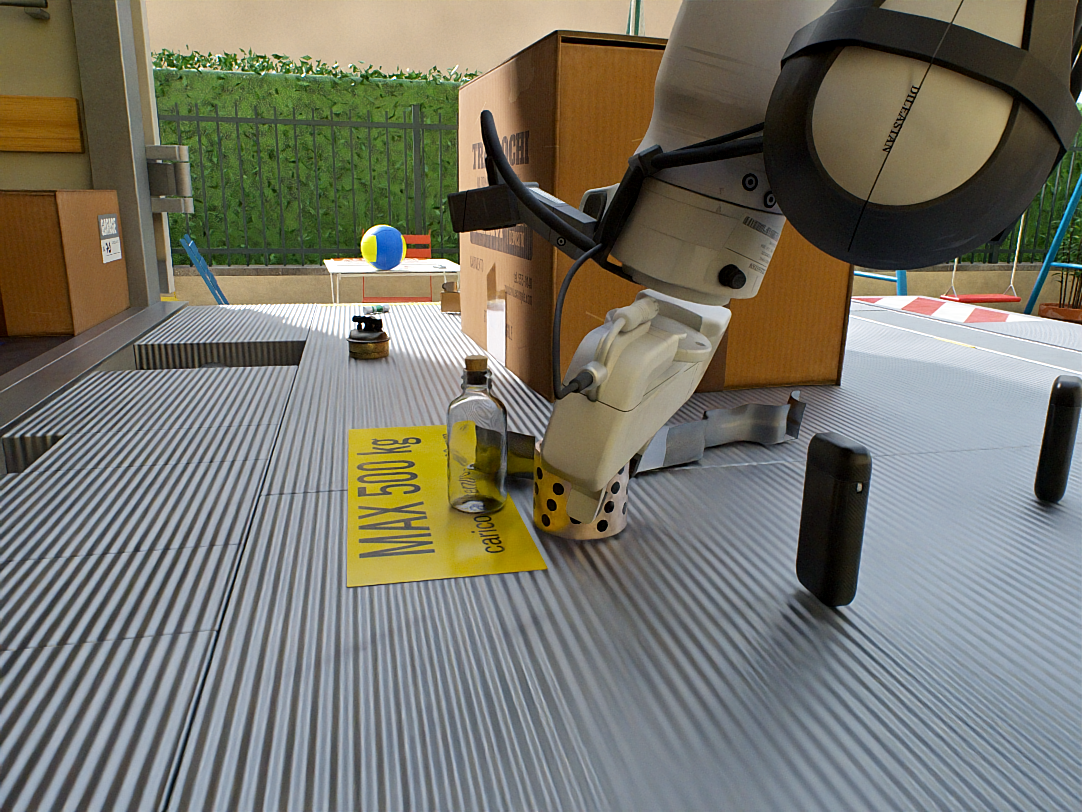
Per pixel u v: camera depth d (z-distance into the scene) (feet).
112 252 4.315
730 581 1.446
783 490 1.901
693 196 1.283
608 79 2.460
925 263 0.989
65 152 4.505
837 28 0.914
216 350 3.643
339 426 2.360
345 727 1.036
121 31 4.322
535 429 2.362
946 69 0.863
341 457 2.085
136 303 4.651
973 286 20.081
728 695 1.115
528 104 2.680
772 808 0.910
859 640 1.260
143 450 2.115
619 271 1.404
